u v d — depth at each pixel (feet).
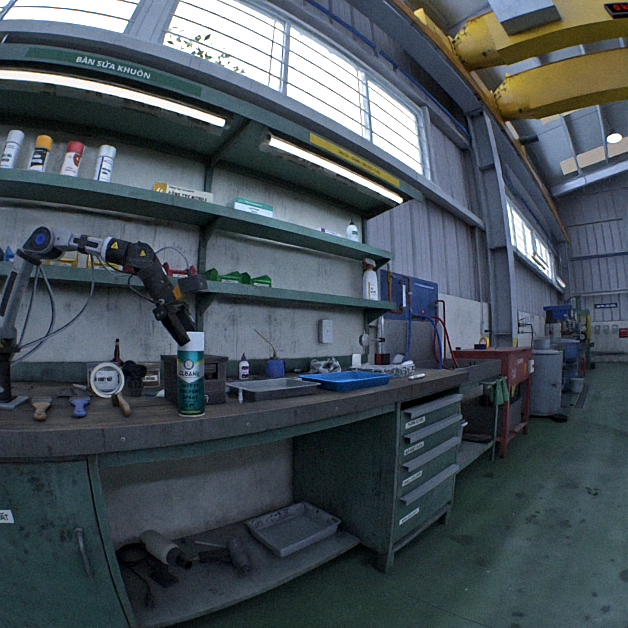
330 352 6.097
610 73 8.616
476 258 12.685
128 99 2.826
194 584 2.920
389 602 3.088
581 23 6.184
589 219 30.221
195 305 4.439
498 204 11.884
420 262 9.623
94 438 1.662
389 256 6.220
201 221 4.261
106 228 3.634
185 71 4.347
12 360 2.801
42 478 1.476
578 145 22.953
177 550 2.787
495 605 2.647
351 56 7.682
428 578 3.477
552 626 1.913
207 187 4.529
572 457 6.716
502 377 7.056
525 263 18.588
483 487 6.097
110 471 3.524
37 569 1.273
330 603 3.141
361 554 4.219
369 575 3.690
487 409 8.588
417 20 8.110
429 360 8.427
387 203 5.893
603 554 2.786
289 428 2.822
